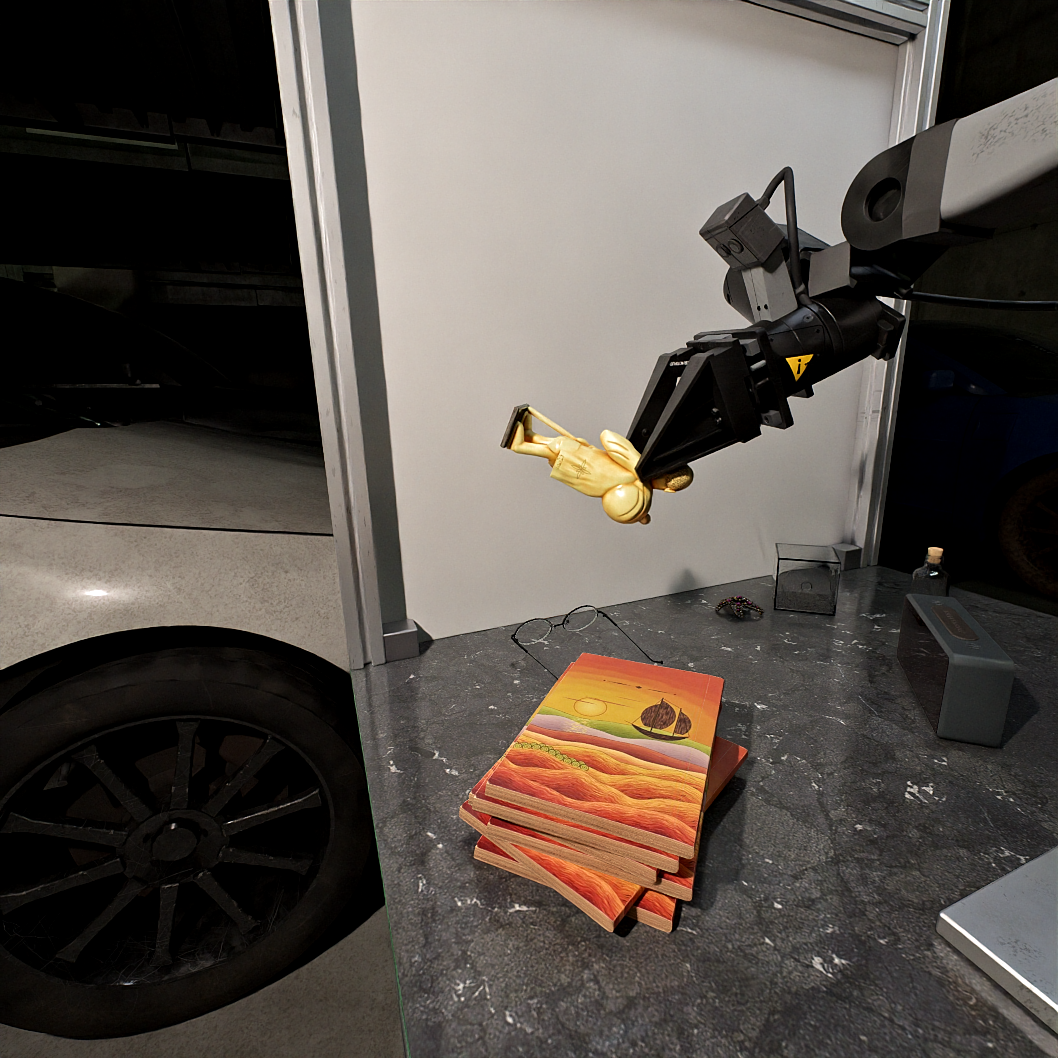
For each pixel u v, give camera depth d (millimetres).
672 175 682
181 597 785
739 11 669
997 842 367
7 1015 790
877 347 398
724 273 741
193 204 2947
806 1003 275
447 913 328
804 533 904
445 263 604
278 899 965
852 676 579
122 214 3215
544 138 615
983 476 2687
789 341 385
